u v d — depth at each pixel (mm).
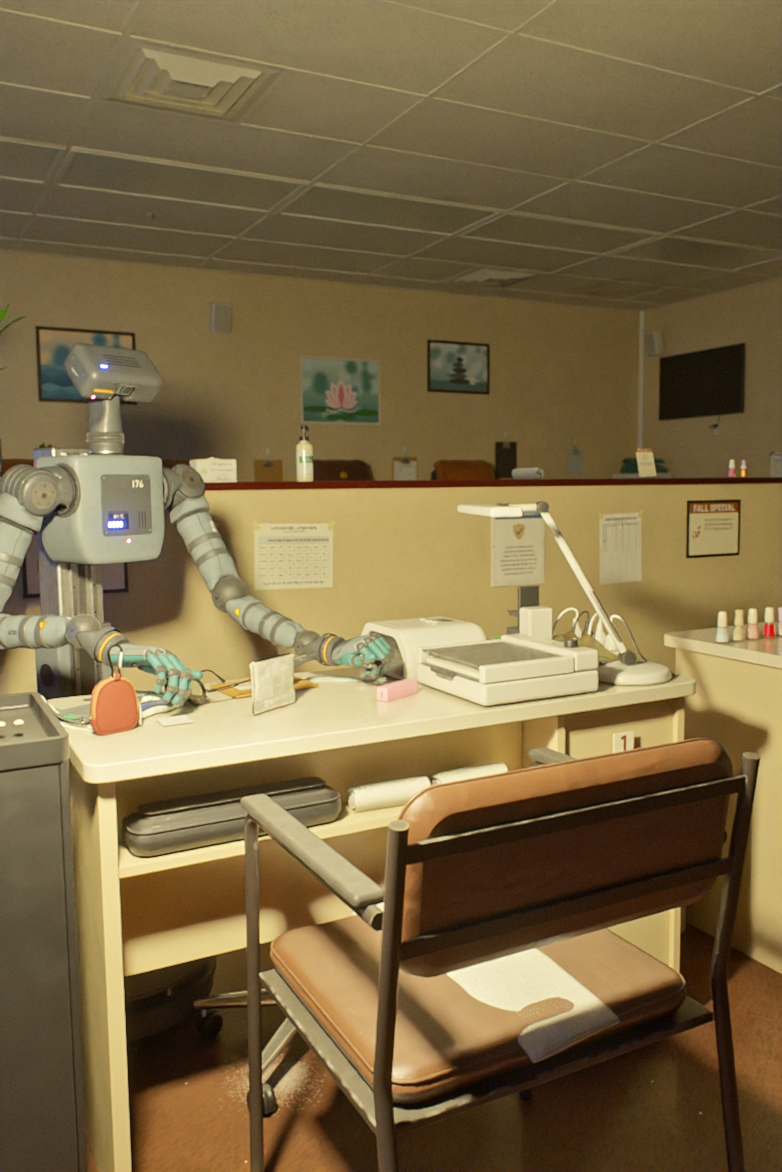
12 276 6345
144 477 1999
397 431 7765
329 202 5331
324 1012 1309
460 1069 1186
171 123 4155
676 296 8129
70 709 1660
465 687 1744
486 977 1348
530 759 1884
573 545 3722
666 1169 1618
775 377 7542
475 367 8045
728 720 2357
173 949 1606
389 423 7726
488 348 8081
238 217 5609
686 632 2545
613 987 1342
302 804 1582
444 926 1102
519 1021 1261
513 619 3619
